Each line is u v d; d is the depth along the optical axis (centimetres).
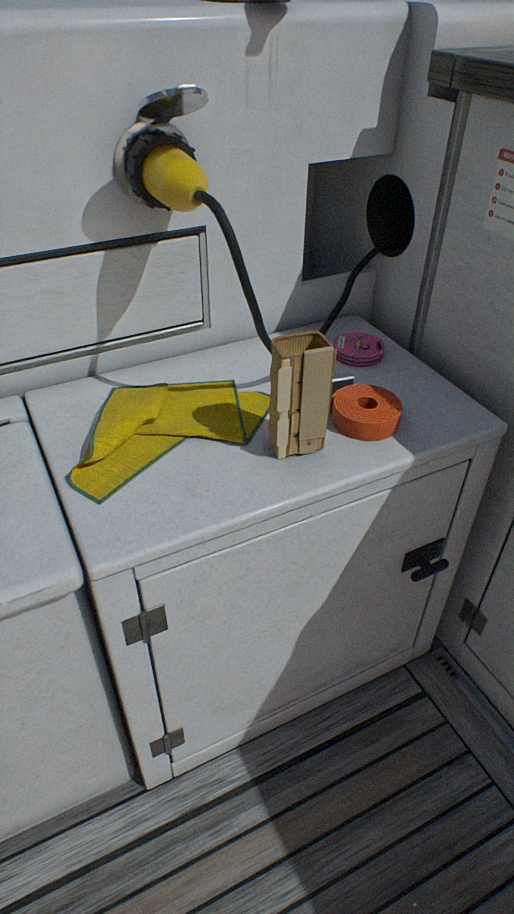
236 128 68.0
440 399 73.7
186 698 73.9
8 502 59.3
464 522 79.6
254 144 70.0
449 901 74.0
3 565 53.1
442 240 75.5
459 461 70.3
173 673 69.2
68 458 64.6
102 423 66.5
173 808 82.1
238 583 64.7
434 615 93.0
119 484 61.2
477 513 84.4
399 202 89.3
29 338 71.3
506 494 78.1
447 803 82.7
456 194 71.3
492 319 71.8
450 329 78.8
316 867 76.8
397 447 66.4
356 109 73.2
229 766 86.4
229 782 84.7
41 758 71.3
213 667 72.5
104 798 83.0
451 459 69.2
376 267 89.3
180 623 64.1
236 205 73.4
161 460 64.4
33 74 56.6
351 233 92.4
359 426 66.1
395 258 84.8
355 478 62.6
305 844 78.8
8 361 71.8
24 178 61.4
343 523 67.0
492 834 79.8
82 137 61.6
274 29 63.8
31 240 65.2
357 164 86.4
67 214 65.3
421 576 76.4
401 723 91.4
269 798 83.1
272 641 75.2
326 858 77.6
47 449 65.8
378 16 68.0
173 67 61.6
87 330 74.0
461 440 67.6
